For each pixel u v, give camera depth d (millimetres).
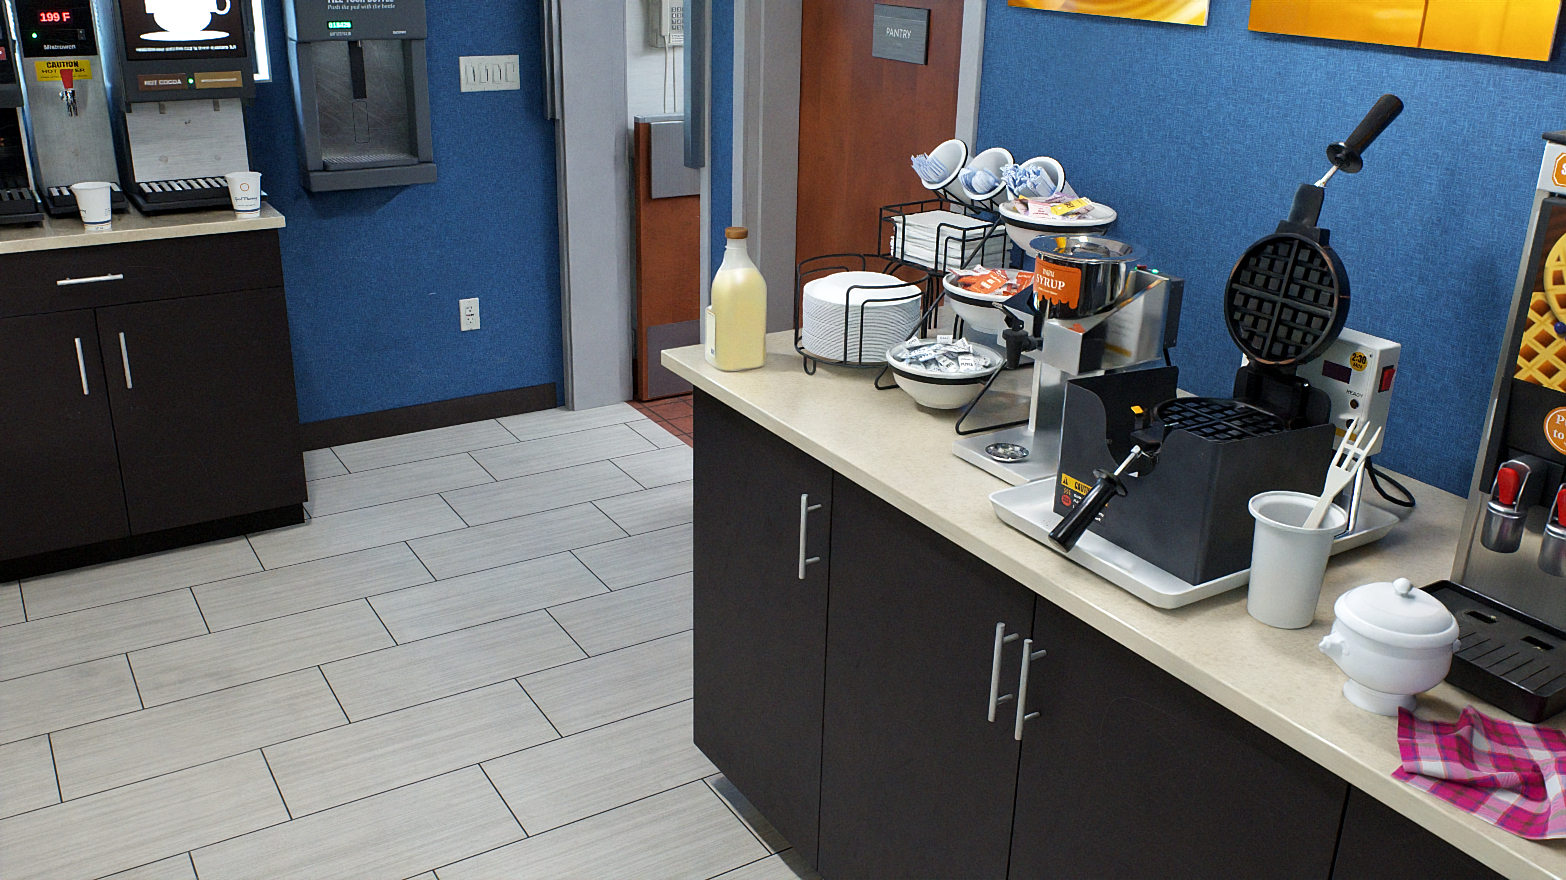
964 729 1979
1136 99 2412
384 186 4276
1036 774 1851
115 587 3628
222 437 3735
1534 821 1267
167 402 3627
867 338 2400
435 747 2972
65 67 3530
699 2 3621
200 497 3755
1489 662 1484
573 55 4546
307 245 4355
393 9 4116
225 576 3702
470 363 4786
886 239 3394
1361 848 1403
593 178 4727
